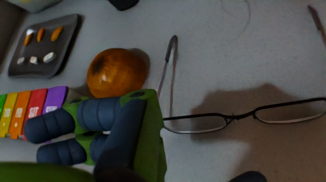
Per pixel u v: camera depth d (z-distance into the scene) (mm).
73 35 353
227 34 233
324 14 192
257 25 221
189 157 208
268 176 172
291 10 209
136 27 295
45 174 54
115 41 304
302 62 190
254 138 188
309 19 198
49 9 427
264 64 205
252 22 225
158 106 122
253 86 204
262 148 182
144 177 69
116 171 65
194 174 200
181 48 253
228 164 190
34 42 406
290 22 206
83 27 348
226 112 207
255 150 184
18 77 378
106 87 244
